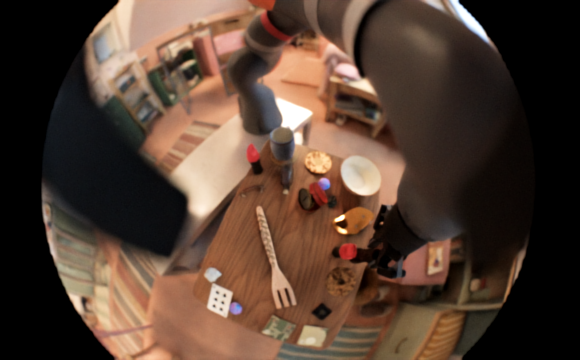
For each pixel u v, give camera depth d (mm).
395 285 700
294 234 413
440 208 56
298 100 1502
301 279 355
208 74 1976
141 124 1278
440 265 413
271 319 295
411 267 461
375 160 1141
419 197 96
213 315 644
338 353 499
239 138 772
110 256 689
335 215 434
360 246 388
